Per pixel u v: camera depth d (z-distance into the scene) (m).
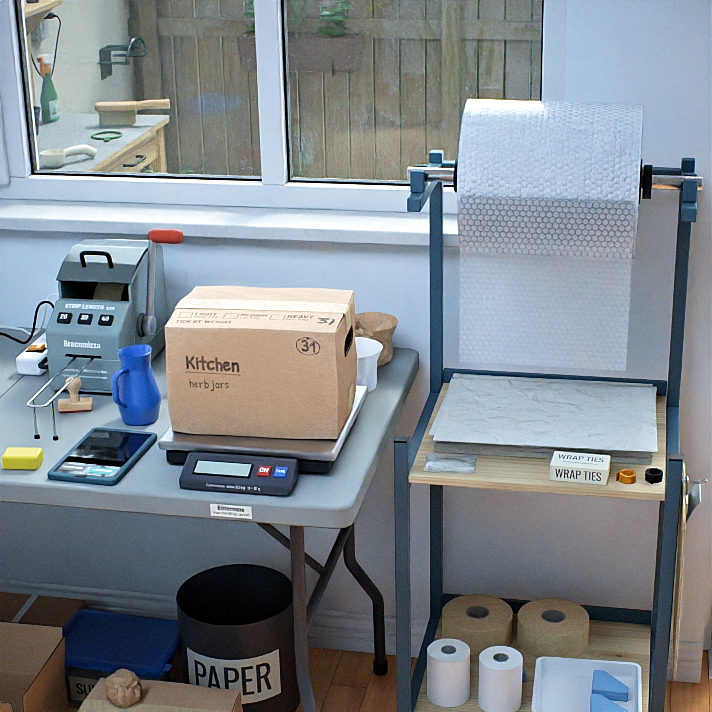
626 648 2.972
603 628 3.045
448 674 2.766
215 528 3.260
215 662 2.941
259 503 2.345
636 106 2.444
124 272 2.768
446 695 2.785
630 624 3.057
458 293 2.936
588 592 3.129
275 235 2.927
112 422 2.648
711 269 2.812
